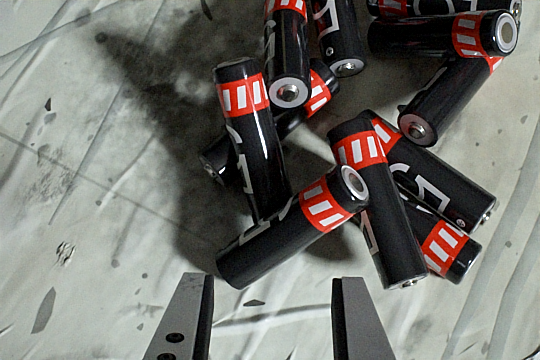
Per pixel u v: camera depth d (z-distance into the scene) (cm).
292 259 29.9
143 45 33.1
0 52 33.3
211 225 30.5
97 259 30.2
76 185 31.2
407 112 29.0
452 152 31.0
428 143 29.3
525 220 29.9
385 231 27.4
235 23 33.2
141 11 33.6
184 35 33.1
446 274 28.5
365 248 29.9
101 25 33.5
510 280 29.2
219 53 32.8
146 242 30.4
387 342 19.2
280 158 29.1
